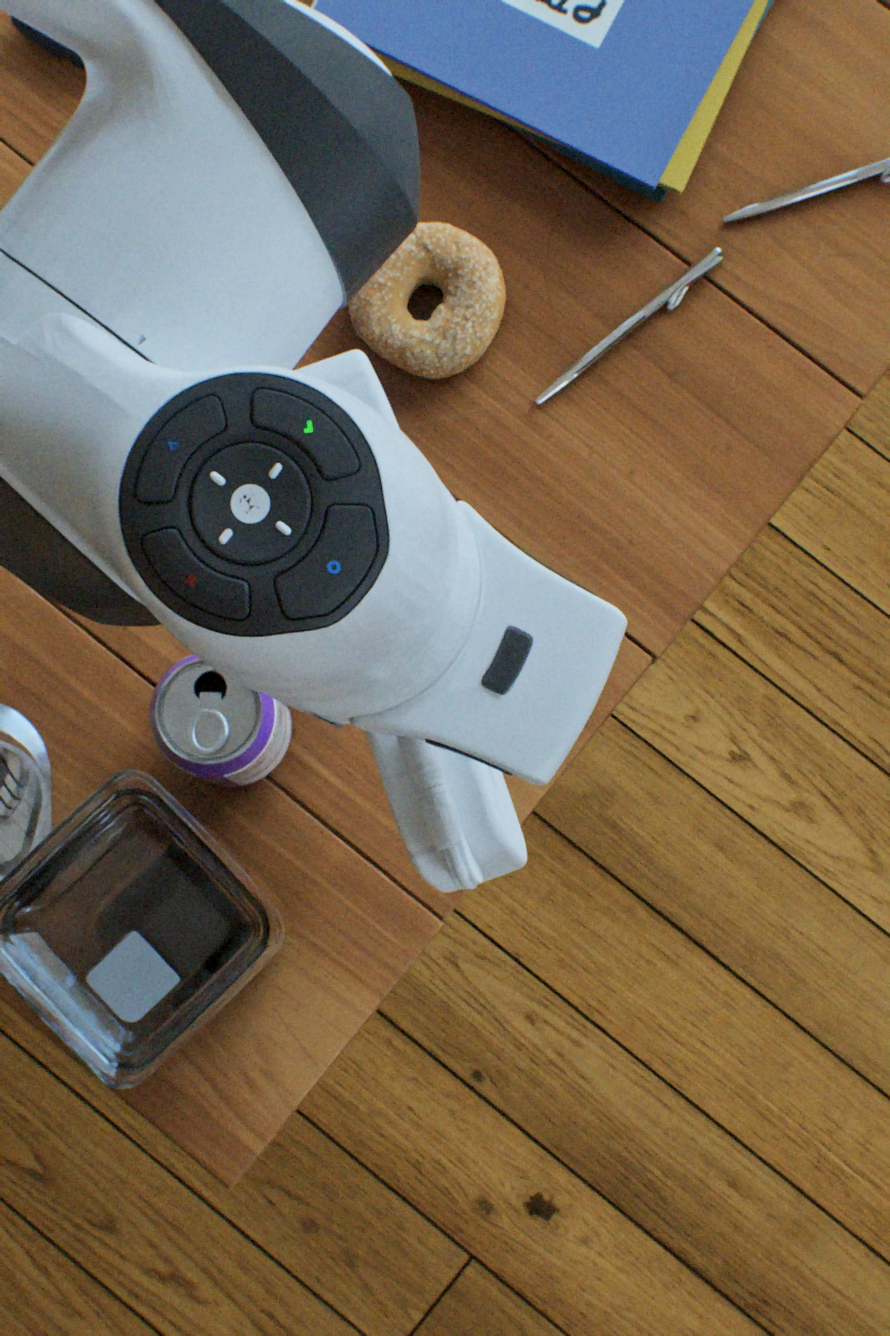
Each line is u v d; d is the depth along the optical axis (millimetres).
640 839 1967
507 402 1254
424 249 1238
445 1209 1939
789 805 1966
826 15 1271
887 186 1260
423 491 596
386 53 1247
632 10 1245
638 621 1238
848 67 1268
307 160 615
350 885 1228
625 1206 1935
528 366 1256
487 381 1255
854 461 1996
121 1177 1952
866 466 1996
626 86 1240
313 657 586
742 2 1243
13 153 1279
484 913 1965
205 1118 1218
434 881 780
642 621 1238
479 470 1250
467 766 756
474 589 688
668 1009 1951
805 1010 1947
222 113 611
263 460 567
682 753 1974
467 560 680
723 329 1254
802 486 1996
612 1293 1927
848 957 1951
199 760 1121
